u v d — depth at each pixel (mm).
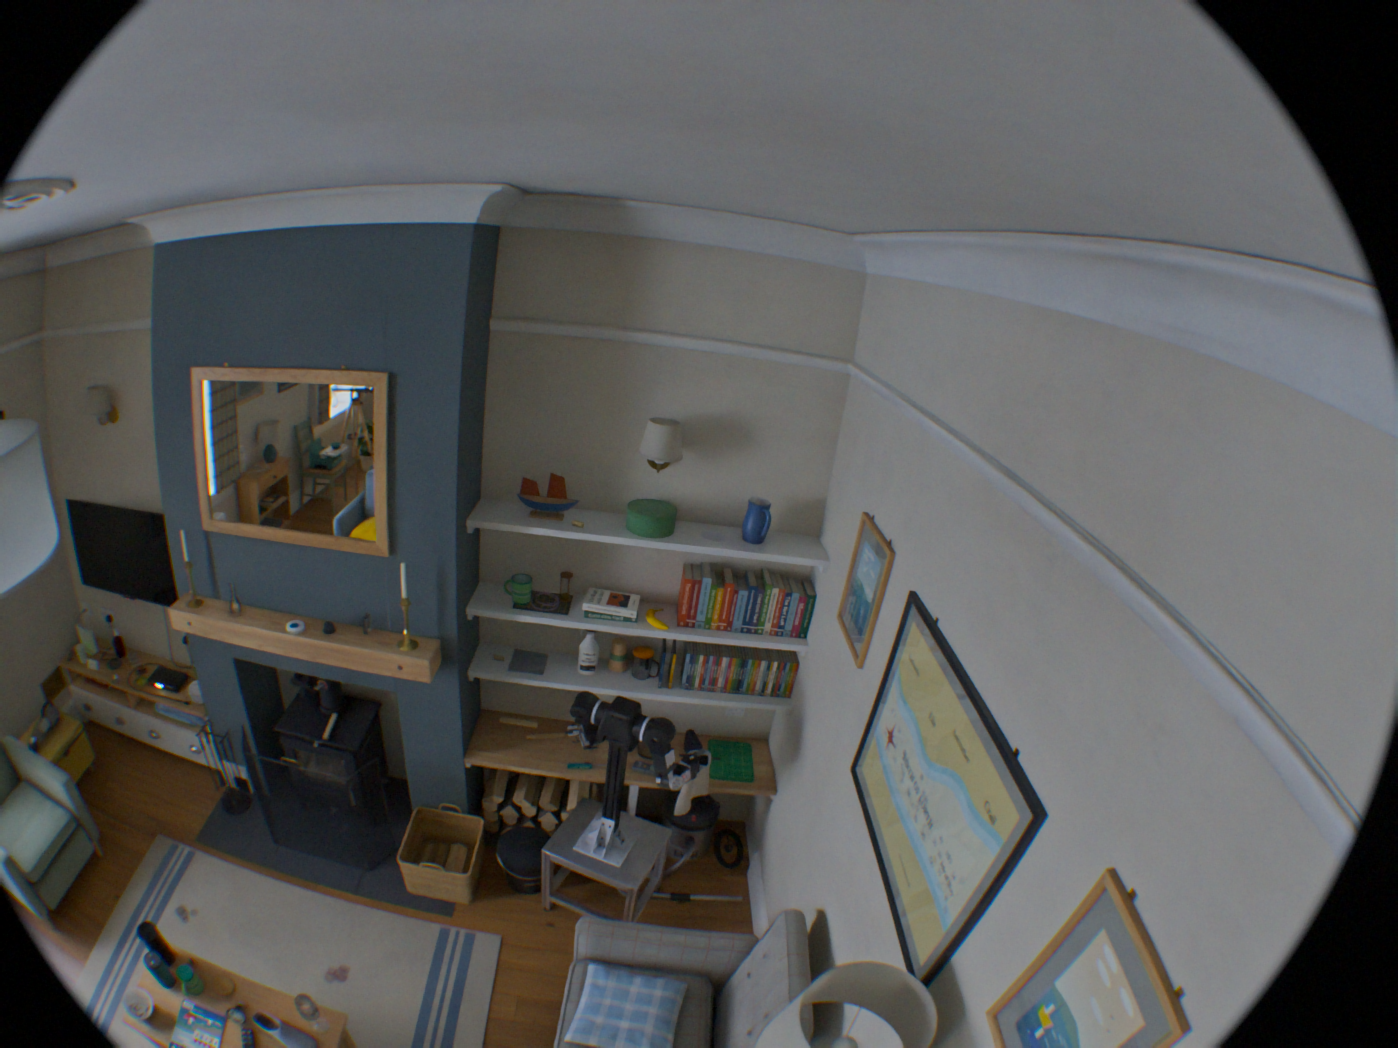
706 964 2285
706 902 3104
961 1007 1108
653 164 1282
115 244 2335
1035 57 302
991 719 1321
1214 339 710
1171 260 704
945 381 1781
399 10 359
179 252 2067
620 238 2512
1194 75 211
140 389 2673
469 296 2247
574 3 369
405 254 2147
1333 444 487
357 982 2284
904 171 866
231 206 1952
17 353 2278
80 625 3061
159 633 3240
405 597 2561
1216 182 362
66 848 1974
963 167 723
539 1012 2375
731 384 2744
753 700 3064
